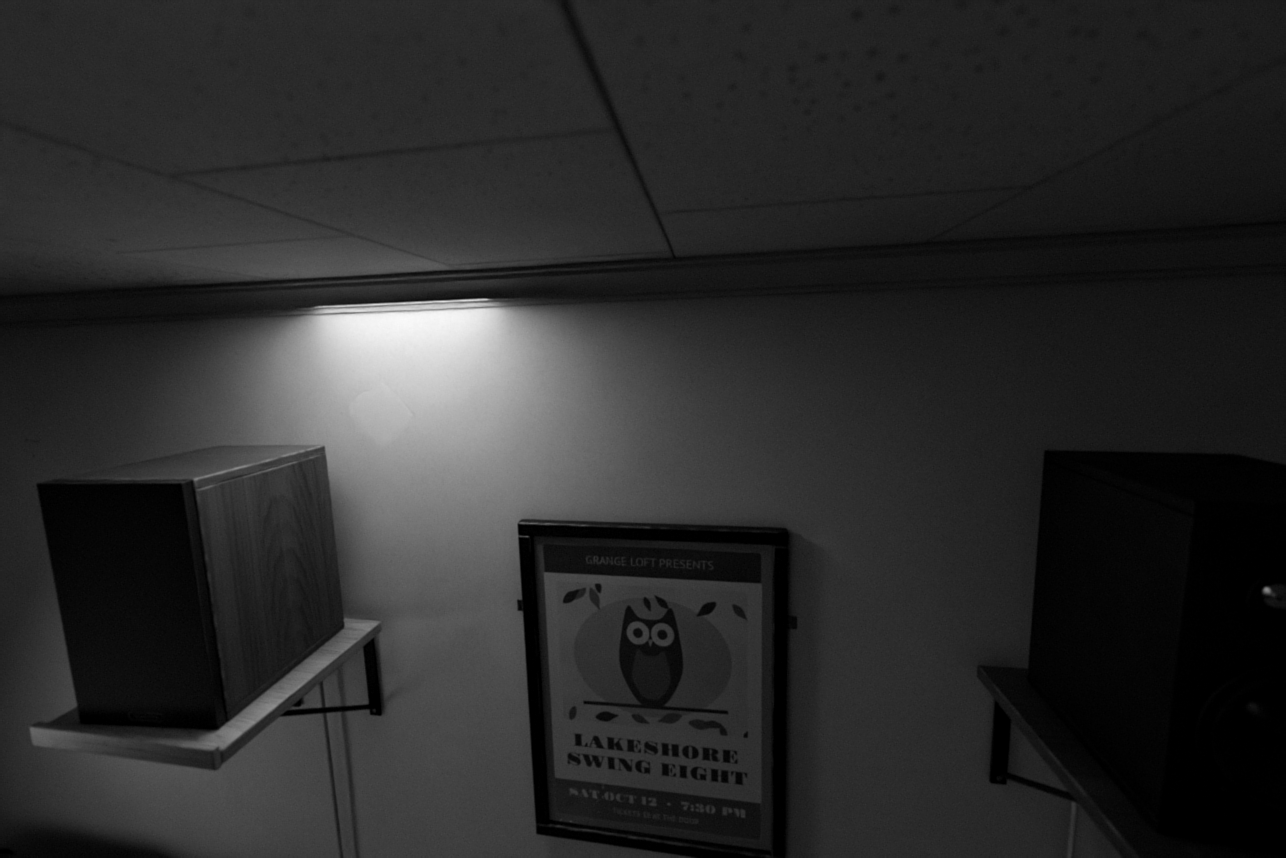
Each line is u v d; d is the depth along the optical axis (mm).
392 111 224
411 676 776
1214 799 381
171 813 901
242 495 561
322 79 197
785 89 214
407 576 754
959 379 591
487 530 721
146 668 526
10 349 827
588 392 669
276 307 718
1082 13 169
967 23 173
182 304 739
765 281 600
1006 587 612
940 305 584
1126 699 423
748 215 414
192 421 784
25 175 288
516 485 704
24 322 806
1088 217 449
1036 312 568
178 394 782
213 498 527
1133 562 415
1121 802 420
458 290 664
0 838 989
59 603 525
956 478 605
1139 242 517
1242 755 385
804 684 671
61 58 179
